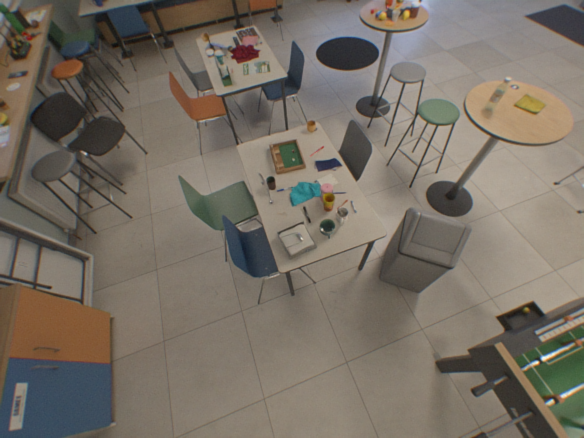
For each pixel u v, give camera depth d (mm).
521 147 3007
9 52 2616
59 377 1571
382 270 2272
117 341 2178
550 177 2776
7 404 1265
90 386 1765
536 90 1900
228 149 3243
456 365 1702
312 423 1835
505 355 1236
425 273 1894
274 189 1957
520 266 2315
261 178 2022
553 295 2178
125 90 4001
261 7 4084
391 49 4183
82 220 2548
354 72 3920
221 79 2578
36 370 1453
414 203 2703
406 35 4372
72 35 3746
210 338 2151
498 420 1789
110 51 4127
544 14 4463
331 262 2427
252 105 3653
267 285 2349
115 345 2163
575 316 1308
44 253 2129
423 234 1682
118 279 2454
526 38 4135
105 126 2842
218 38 3161
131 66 4341
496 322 2097
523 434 1275
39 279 2005
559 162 2870
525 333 1282
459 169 2894
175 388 1985
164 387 1992
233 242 1790
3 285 1757
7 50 2639
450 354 2002
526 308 1522
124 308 2314
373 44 4275
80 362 1753
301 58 2815
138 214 2819
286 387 1951
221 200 2305
